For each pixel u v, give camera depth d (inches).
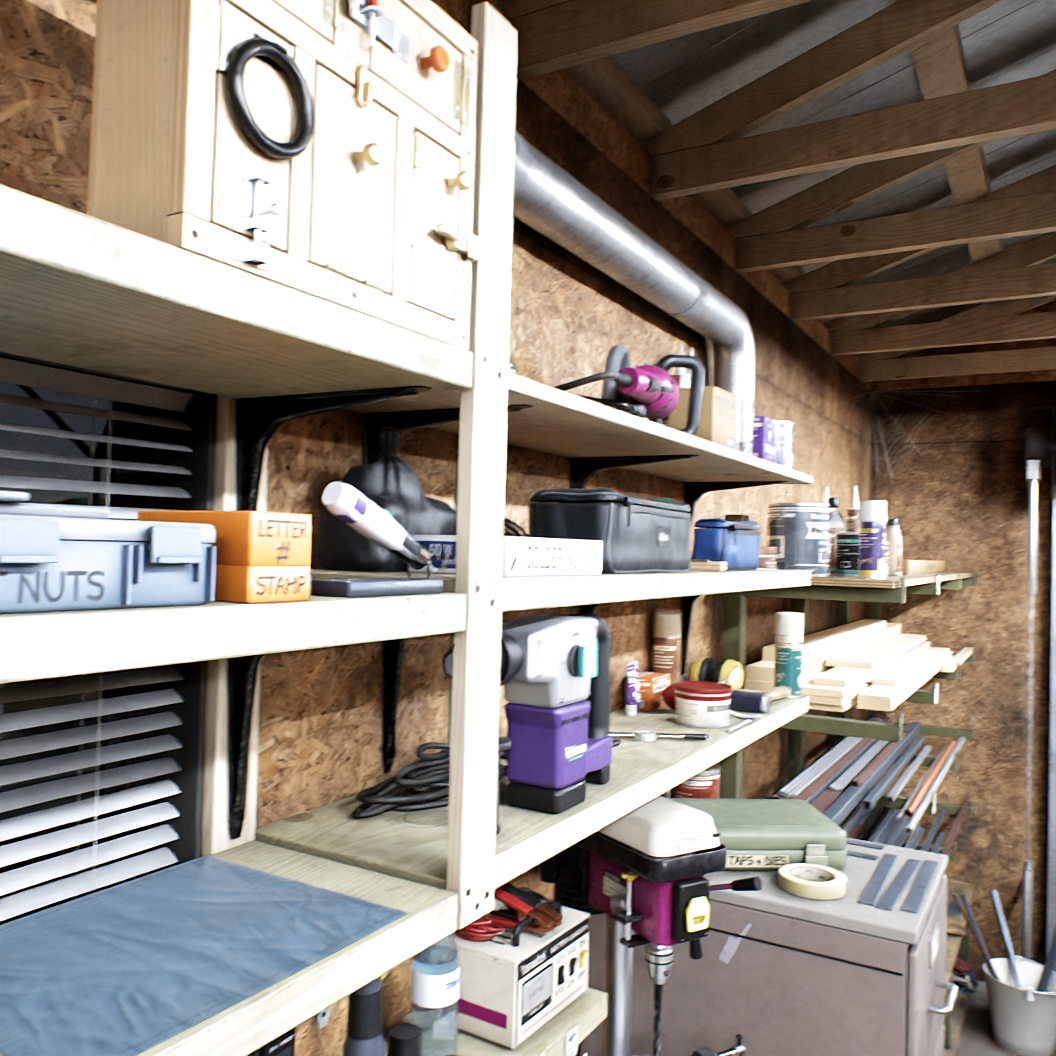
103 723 37.41
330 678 46.80
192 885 35.61
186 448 39.99
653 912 54.37
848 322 142.46
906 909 61.55
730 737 67.07
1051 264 107.63
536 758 46.15
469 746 36.31
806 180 100.21
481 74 36.77
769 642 116.12
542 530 52.37
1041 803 158.25
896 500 171.98
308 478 45.29
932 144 70.14
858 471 164.42
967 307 159.81
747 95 77.48
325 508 43.81
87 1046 24.09
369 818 44.36
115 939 30.60
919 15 70.71
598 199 62.09
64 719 35.15
